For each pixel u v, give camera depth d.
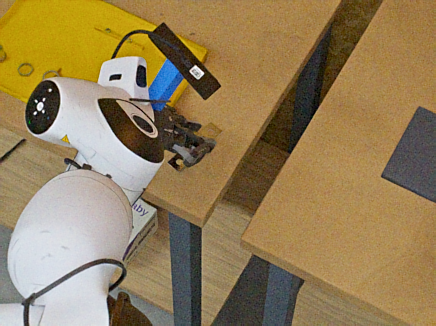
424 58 1.707
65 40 1.711
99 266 1.003
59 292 0.988
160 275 2.178
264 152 2.332
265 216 1.557
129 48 1.705
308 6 1.758
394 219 1.557
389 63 1.701
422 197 1.577
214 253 2.205
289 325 1.841
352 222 1.554
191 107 1.652
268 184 2.291
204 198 1.570
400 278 1.509
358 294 1.496
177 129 1.512
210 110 1.650
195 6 1.754
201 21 1.738
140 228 2.142
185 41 1.701
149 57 1.696
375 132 1.634
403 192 1.581
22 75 1.671
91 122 1.300
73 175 1.092
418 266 1.519
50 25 1.726
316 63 2.037
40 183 2.284
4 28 1.722
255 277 2.495
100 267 1.005
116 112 1.310
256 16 1.745
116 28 1.725
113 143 1.289
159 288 2.163
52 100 1.303
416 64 1.701
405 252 1.530
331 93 1.669
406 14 1.752
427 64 1.701
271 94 1.667
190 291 1.877
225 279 2.176
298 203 1.568
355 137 1.629
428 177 1.580
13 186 2.279
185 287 1.874
